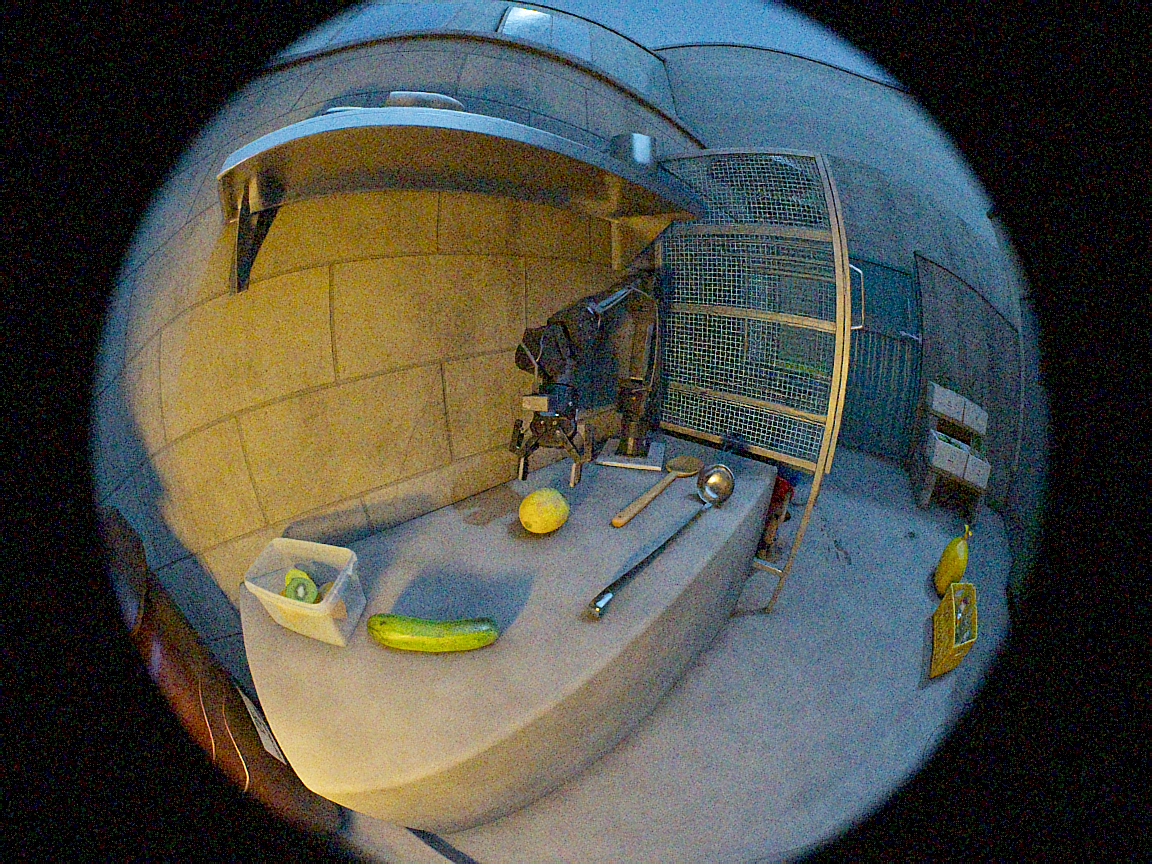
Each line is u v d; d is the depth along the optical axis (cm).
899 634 59.5
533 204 64.5
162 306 12.4
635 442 86.1
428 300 55.8
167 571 16.6
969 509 90.4
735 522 60.4
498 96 46.8
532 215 65.2
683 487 73.9
